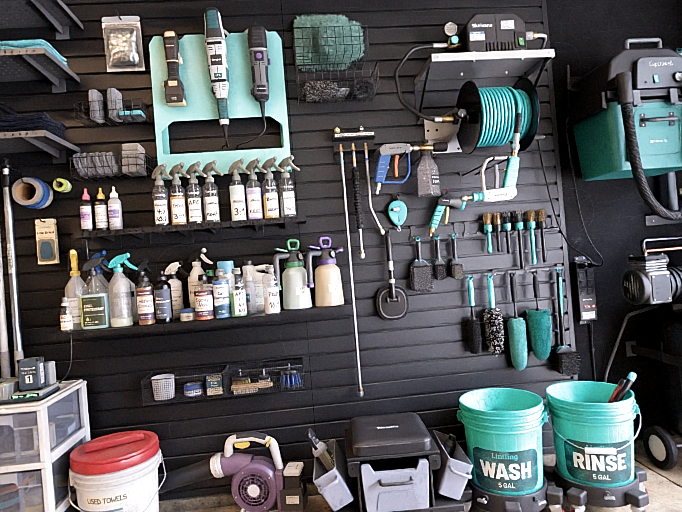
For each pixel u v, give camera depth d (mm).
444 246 2211
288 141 2079
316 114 2180
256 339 2128
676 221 2333
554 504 1764
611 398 1881
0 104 1857
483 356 2220
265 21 2152
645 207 2324
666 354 2069
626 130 1917
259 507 1897
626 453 1742
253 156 2065
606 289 2300
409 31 2211
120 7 2095
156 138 2029
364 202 2180
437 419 2196
